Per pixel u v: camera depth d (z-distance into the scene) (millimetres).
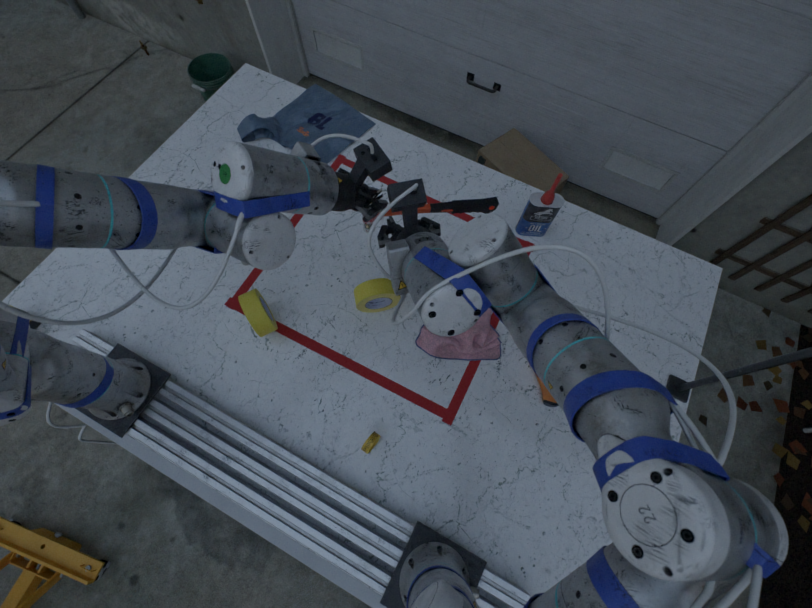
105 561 1531
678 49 1534
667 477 351
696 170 1905
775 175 1497
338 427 1063
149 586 1535
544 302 570
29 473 1669
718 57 1496
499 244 562
